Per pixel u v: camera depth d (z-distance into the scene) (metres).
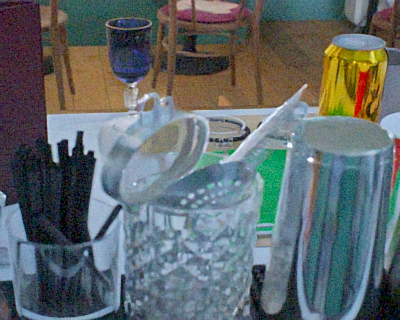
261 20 5.106
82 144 0.614
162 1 4.456
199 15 3.501
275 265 0.629
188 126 0.575
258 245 0.786
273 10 5.085
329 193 0.575
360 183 0.571
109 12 4.443
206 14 3.517
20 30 0.763
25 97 0.798
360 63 0.875
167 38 3.734
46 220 0.566
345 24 5.084
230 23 3.488
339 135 0.588
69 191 0.592
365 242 0.597
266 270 0.649
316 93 3.969
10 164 0.583
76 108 3.699
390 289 0.670
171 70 3.520
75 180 0.588
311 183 0.577
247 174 0.585
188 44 4.234
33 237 0.611
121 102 3.782
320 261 0.600
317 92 3.982
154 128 0.525
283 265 0.620
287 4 5.078
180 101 3.817
